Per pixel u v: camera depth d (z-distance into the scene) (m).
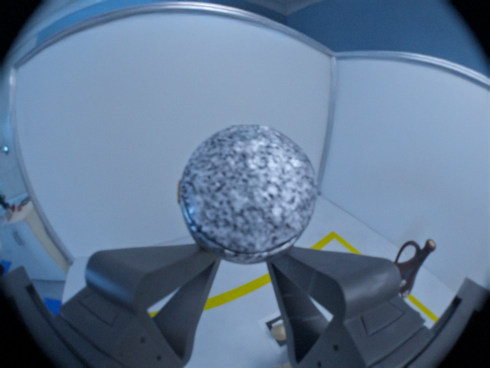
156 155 0.344
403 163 0.348
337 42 0.754
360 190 0.537
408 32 0.249
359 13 0.453
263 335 0.217
